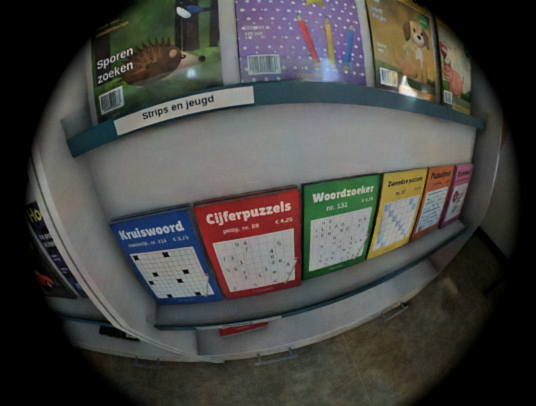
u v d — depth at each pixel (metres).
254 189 0.276
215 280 0.328
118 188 0.223
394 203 0.345
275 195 0.270
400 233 0.397
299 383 0.553
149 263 0.273
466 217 0.435
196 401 0.458
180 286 0.308
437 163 0.343
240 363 0.634
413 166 0.327
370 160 0.297
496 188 0.816
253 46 0.206
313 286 0.368
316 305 0.333
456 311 0.642
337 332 0.566
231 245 0.290
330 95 0.205
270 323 0.519
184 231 0.263
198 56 0.192
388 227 0.373
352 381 0.526
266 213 0.279
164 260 0.277
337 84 0.197
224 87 0.176
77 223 0.160
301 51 0.221
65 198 0.141
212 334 0.482
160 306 0.322
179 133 0.217
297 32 0.205
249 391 0.525
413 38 0.221
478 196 0.376
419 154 0.317
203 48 0.188
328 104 0.241
